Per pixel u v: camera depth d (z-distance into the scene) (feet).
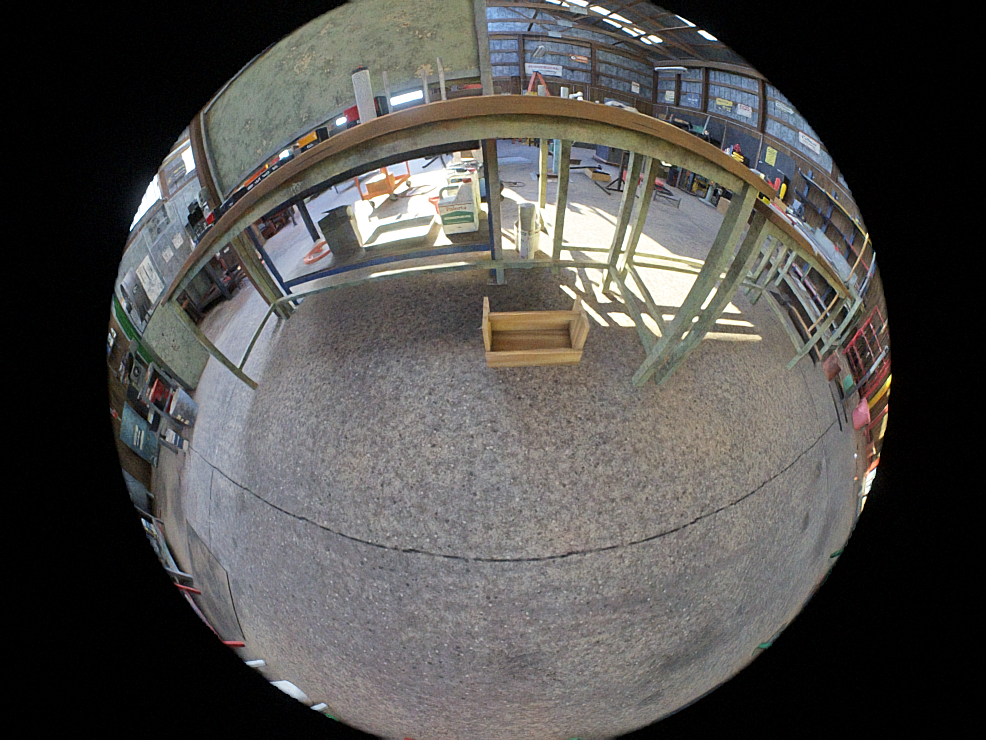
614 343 3.273
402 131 0.750
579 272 4.193
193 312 5.334
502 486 2.354
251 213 0.841
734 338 3.223
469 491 2.337
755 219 0.881
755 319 3.495
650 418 2.627
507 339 3.335
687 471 2.190
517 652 1.233
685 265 4.457
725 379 2.794
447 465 2.500
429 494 2.322
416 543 2.014
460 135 0.812
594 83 11.952
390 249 3.760
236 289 6.089
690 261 3.590
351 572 1.733
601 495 2.210
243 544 1.519
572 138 0.807
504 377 3.071
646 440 2.484
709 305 1.733
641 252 3.634
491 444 2.615
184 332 2.727
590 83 12.243
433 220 3.967
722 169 0.681
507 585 1.751
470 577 1.812
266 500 2.072
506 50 9.419
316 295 4.474
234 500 1.922
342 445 2.626
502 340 3.330
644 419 2.629
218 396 3.092
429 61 1.086
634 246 3.184
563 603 1.578
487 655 1.215
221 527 1.516
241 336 4.127
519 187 7.216
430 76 1.260
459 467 2.485
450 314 3.731
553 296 3.842
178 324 2.417
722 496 1.894
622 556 1.795
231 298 5.671
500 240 3.339
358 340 3.576
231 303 5.455
